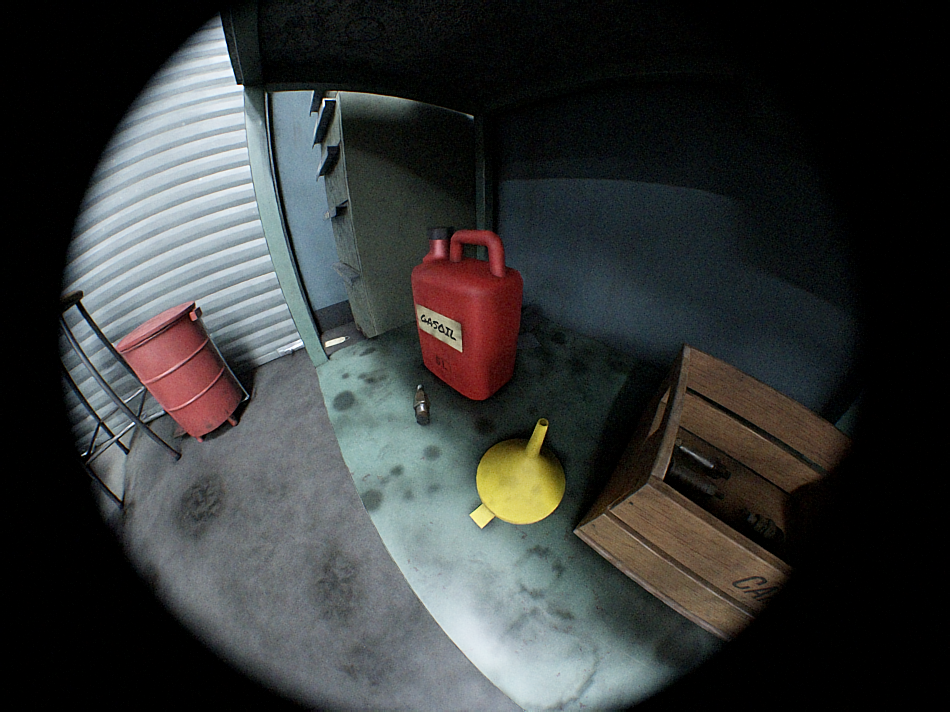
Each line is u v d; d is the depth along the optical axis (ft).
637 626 0.258
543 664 0.234
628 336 1.600
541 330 1.931
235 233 1.802
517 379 1.402
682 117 0.649
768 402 0.452
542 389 1.311
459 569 0.539
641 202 1.140
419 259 2.175
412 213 1.904
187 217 1.290
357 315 2.843
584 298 1.822
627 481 0.483
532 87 1.087
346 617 0.582
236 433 1.543
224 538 0.728
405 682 0.318
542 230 1.881
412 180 1.748
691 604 0.204
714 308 0.985
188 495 0.856
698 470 0.652
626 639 0.233
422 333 1.324
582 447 0.940
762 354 0.752
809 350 0.454
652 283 1.305
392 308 2.202
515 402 1.235
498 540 0.625
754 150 0.417
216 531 0.741
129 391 1.087
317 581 0.722
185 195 1.175
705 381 0.712
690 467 0.680
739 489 0.485
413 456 0.953
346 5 0.293
